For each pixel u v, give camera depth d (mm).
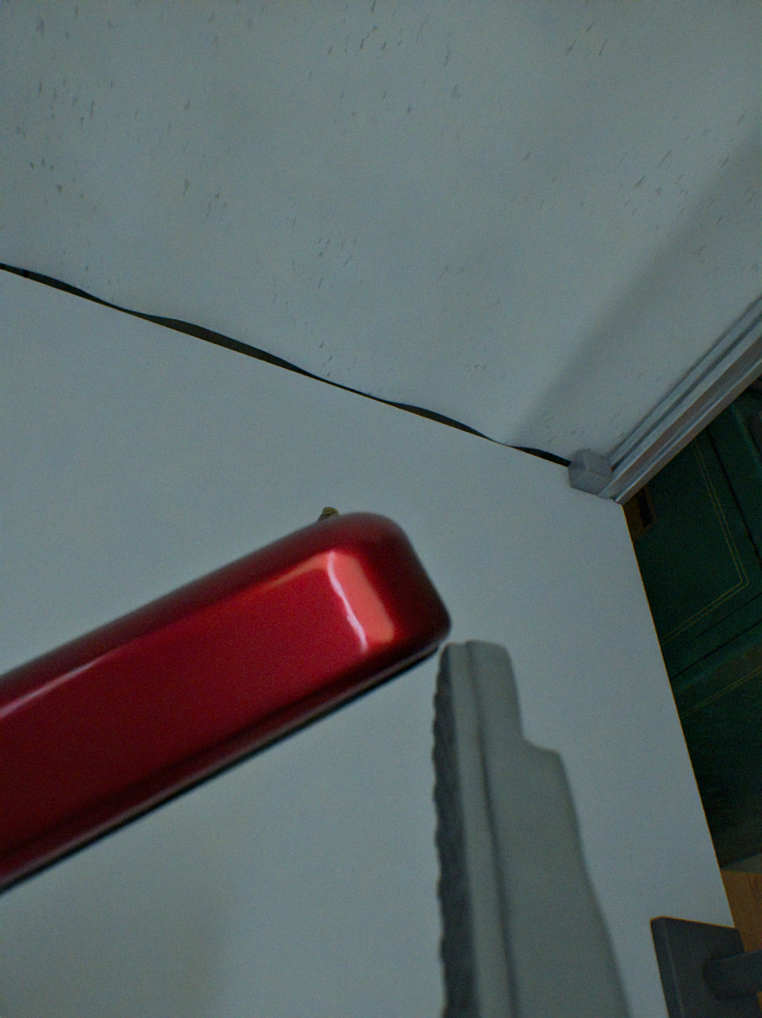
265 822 393
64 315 566
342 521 126
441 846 99
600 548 653
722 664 730
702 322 597
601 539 662
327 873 389
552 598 589
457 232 540
